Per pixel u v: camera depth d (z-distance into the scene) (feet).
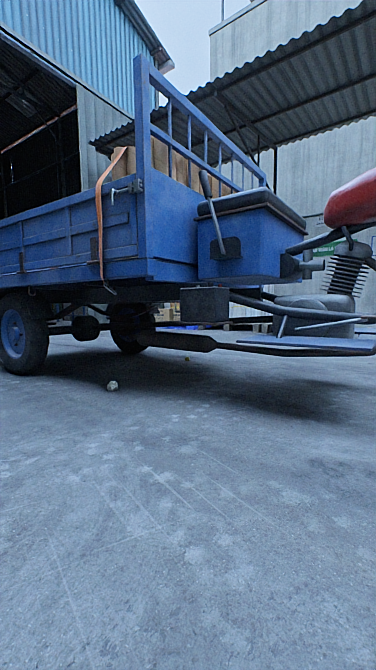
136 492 2.307
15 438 3.285
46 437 3.296
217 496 2.249
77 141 27.671
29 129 31.144
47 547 1.804
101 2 18.231
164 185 3.986
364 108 14.454
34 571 1.647
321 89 12.705
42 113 28.891
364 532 1.898
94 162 17.489
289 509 2.104
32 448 3.047
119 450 2.974
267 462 2.722
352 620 1.384
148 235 3.732
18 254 5.488
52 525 1.980
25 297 5.810
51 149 29.904
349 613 1.414
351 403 4.314
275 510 2.095
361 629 1.348
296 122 15.229
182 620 1.384
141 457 2.832
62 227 4.681
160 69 22.618
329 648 1.276
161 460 2.773
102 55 18.448
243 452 2.908
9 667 1.227
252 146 17.593
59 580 1.590
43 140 30.638
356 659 1.240
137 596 1.496
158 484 2.405
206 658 1.241
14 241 5.489
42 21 15.405
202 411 4.033
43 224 4.963
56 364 7.433
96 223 4.202
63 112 27.935
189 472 2.571
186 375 6.110
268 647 1.278
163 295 4.786
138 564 1.675
